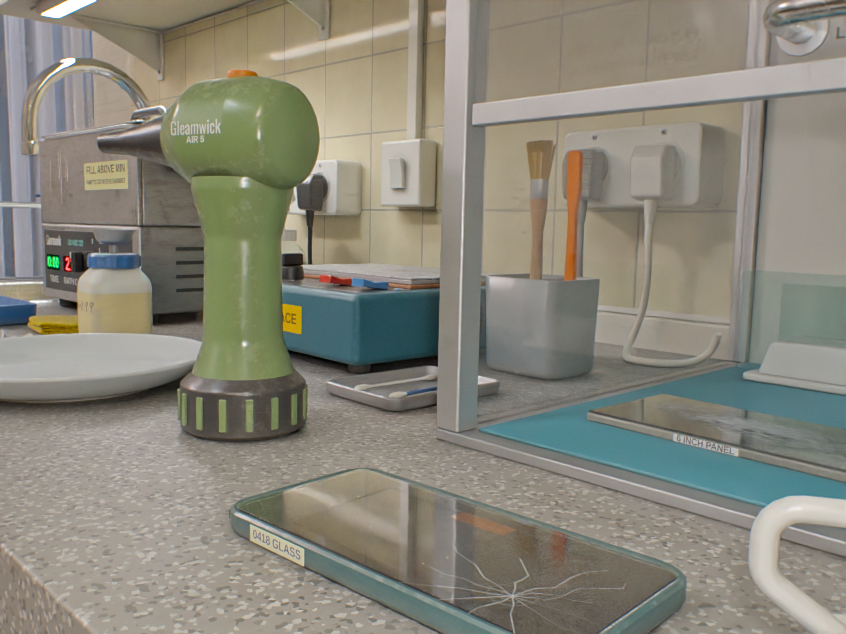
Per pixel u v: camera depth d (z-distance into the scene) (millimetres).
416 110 967
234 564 265
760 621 234
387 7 1008
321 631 223
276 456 388
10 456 379
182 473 359
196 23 1351
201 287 885
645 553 281
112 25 1380
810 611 190
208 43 1327
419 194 947
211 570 260
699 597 248
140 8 1284
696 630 228
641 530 302
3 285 1327
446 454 397
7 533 287
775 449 368
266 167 395
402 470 370
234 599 241
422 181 947
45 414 461
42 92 1191
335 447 405
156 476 354
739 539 295
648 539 294
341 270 727
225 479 352
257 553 274
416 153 945
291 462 379
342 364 643
